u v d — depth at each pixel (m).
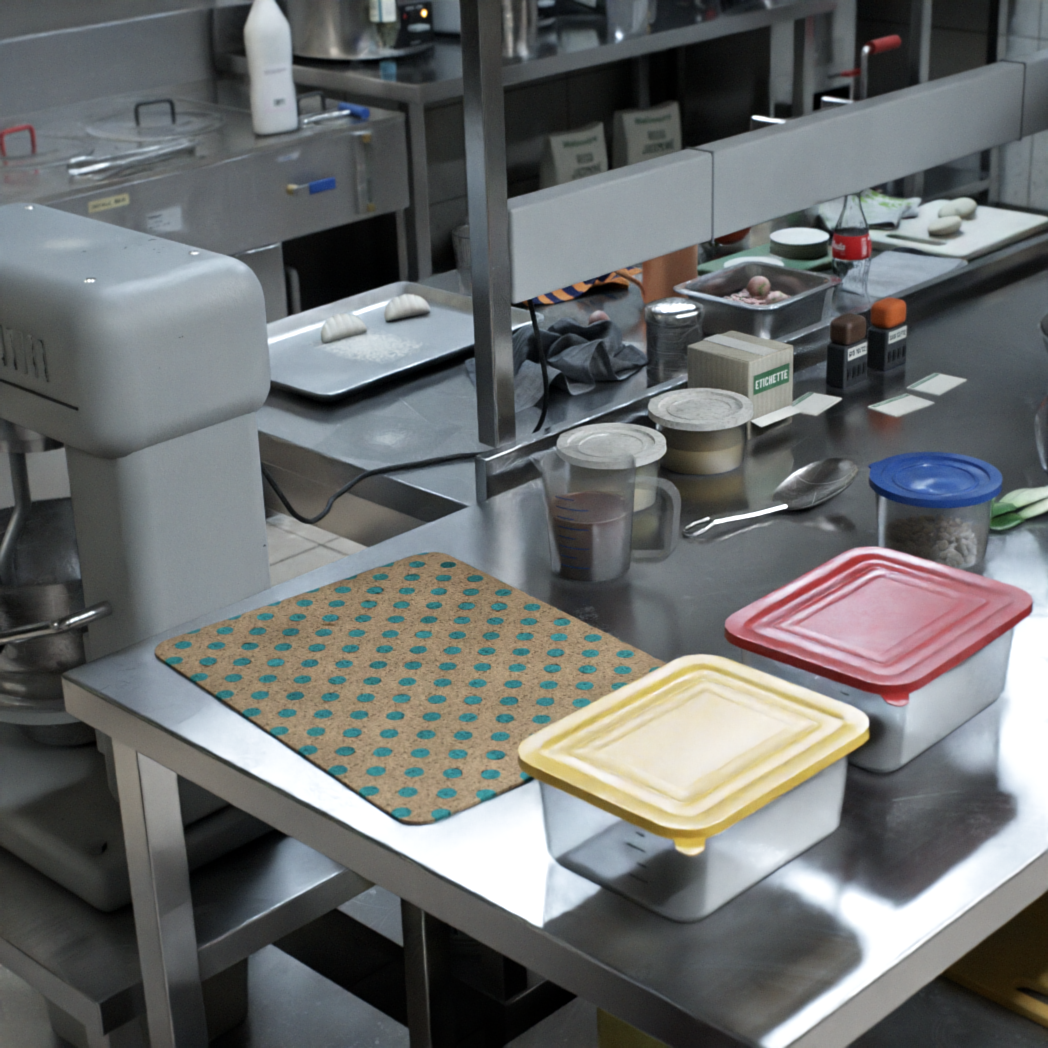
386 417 2.419
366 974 2.833
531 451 2.164
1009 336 2.529
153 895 1.831
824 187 2.435
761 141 2.326
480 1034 2.701
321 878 2.110
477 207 2.053
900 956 1.345
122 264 1.960
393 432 2.372
